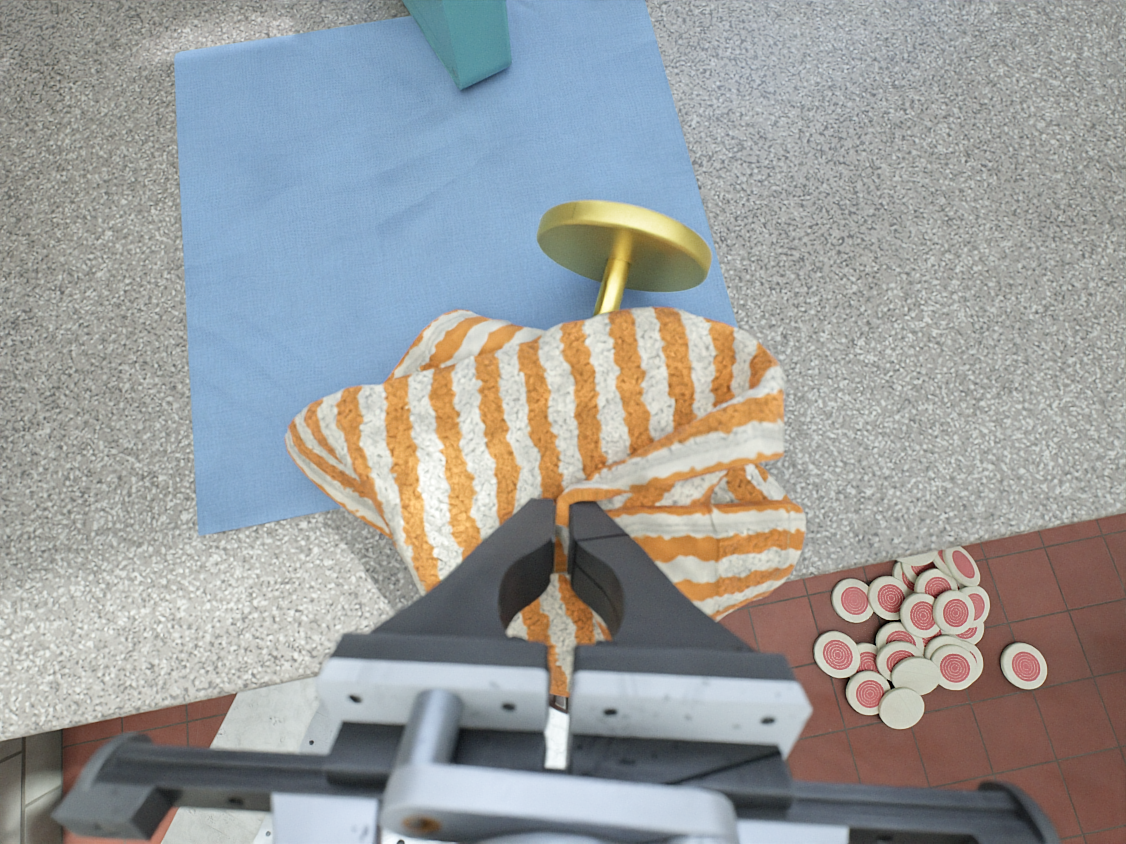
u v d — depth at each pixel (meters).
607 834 0.063
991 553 1.061
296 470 0.195
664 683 0.079
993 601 1.042
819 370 0.202
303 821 0.075
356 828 0.074
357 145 0.223
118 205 0.219
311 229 0.215
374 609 0.185
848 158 0.221
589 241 0.159
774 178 0.219
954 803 0.079
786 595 1.048
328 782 0.079
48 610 0.186
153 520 0.193
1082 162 0.219
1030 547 1.063
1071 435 0.196
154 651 0.183
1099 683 1.010
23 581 0.189
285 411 0.200
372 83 0.230
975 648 1.008
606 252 0.165
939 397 0.199
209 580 0.188
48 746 0.979
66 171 0.223
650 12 0.237
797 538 0.156
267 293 0.210
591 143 0.222
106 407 0.201
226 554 0.190
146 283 0.212
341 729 0.082
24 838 0.910
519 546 0.126
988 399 0.199
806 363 0.202
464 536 0.158
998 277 0.209
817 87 0.228
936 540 0.188
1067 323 0.205
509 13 0.236
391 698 0.080
